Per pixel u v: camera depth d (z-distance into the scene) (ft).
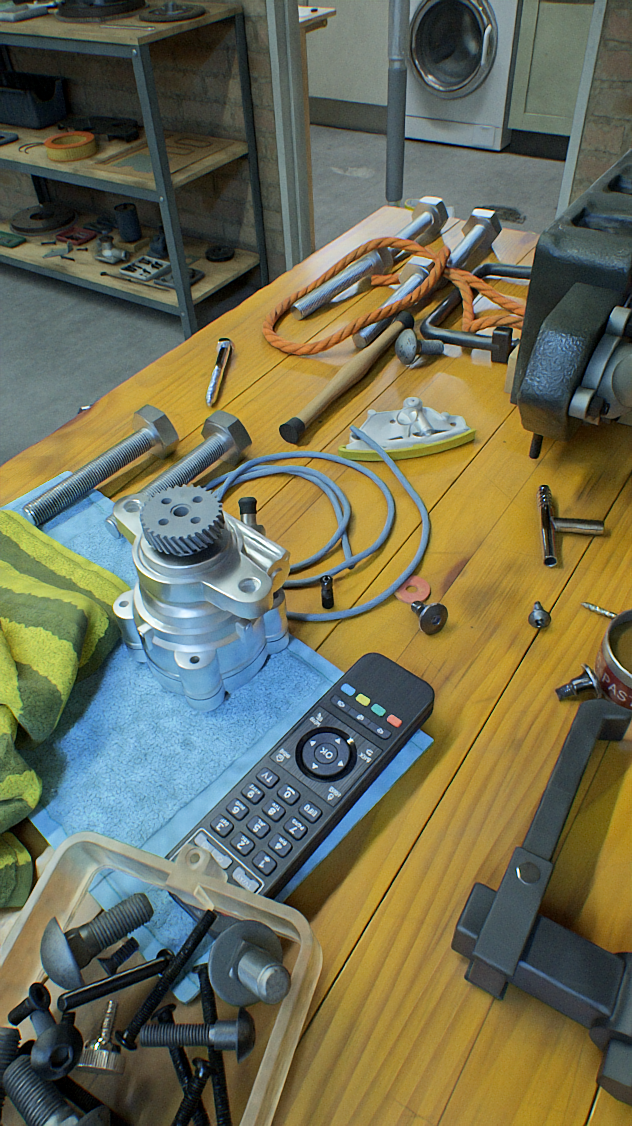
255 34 7.104
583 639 1.481
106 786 1.296
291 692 1.414
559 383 1.475
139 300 8.254
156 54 7.853
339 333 2.257
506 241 2.818
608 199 1.676
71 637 1.369
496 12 10.788
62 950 0.963
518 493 1.800
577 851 1.186
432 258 2.478
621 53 5.572
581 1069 0.984
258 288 9.071
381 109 12.809
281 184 7.971
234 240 8.831
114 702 1.419
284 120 7.525
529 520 1.732
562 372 1.470
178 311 8.001
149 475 1.927
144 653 1.413
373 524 1.750
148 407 1.920
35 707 1.257
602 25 5.532
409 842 1.211
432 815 1.242
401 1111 0.963
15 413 7.411
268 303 2.564
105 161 7.609
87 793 1.289
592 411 1.476
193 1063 0.907
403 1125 0.952
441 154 12.134
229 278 8.296
